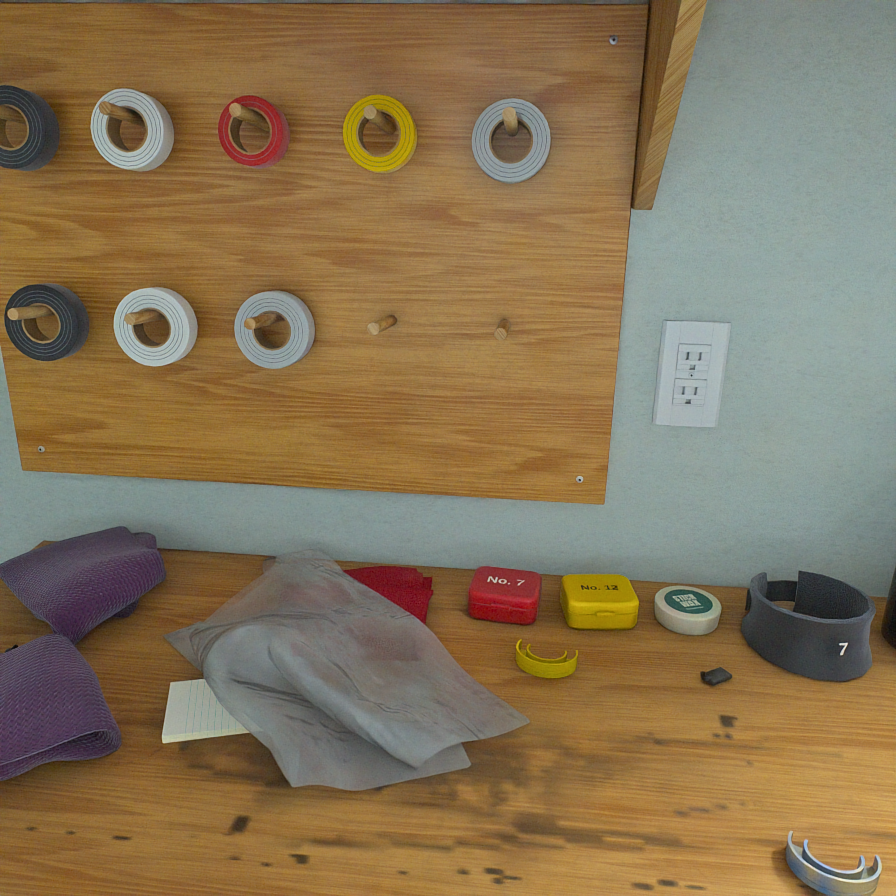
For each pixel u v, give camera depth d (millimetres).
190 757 676
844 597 855
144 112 768
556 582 956
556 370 873
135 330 849
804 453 897
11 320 857
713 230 829
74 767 663
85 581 822
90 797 633
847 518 918
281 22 785
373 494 970
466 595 925
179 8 791
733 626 875
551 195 813
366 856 586
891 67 763
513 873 574
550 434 898
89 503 1015
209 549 1019
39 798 632
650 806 635
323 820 616
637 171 784
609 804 636
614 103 779
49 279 898
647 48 756
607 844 599
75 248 883
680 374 877
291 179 834
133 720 718
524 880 569
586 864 583
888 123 780
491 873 573
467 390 891
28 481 1013
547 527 960
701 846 599
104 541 930
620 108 780
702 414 889
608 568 970
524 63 775
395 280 858
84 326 866
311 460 939
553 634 855
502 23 766
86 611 800
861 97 775
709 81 784
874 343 850
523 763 676
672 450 912
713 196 818
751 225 823
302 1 797
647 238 838
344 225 844
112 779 651
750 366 871
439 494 937
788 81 776
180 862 578
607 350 860
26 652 705
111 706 735
